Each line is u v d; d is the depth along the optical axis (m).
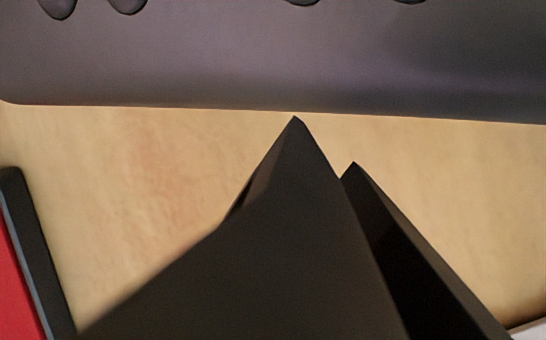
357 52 0.102
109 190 0.232
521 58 0.092
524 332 0.174
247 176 0.206
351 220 0.064
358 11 0.100
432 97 0.100
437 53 0.097
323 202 0.062
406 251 0.076
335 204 0.065
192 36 0.113
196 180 0.215
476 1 0.092
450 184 0.179
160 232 0.228
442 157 0.177
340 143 0.189
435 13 0.095
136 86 0.123
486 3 0.091
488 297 0.184
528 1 0.089
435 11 0.095
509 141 0.168
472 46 0.094
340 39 0.102
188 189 0.217
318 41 0.104
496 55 0.093
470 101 0.098
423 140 0.178
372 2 0.098
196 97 0.120
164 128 0.213
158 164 0.219
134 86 0.123
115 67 0.123
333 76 0.105
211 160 0.209
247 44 0.109
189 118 0.208
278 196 0.053
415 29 0.097
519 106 0.096
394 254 0.077
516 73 0.093
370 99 0.105
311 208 0.057
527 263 0.176
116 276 0.245
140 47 0.119
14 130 0.244
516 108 0.096
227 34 0.110
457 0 0.093
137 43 0.119
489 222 0.177
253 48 0.109
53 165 0.241
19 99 0.140
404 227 0.080
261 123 0.197
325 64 0.105
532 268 0.176
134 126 0.218
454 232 0.183
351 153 0.188
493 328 0.069
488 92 0.096
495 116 0.099
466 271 0.185
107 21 0.120
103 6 0.119
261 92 0.113
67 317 0.261
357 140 0.186
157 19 0.115
